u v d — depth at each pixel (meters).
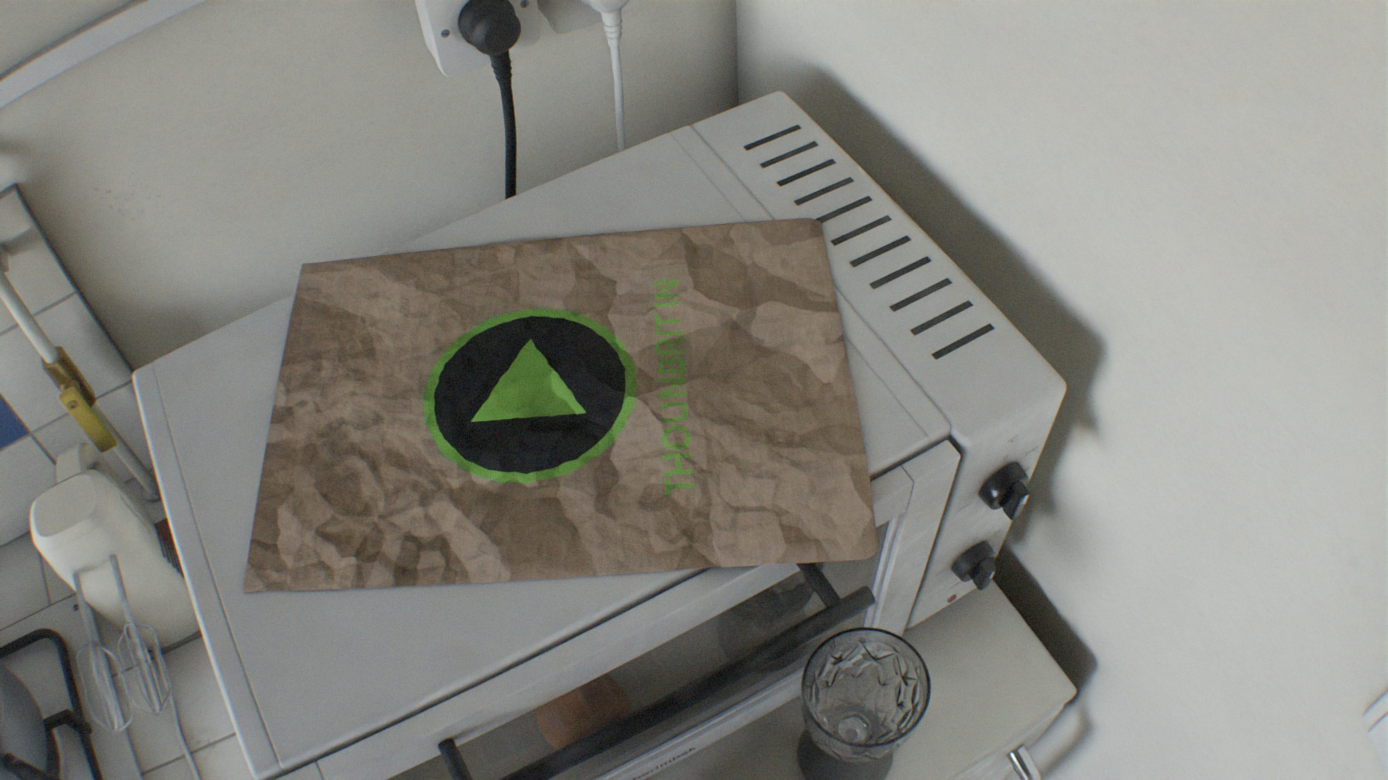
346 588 0.570
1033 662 0.823
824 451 0.605
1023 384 0.626
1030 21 0.582
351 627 0.557
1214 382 0.569
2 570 0.885
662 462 0.607
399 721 0.532
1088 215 0.616
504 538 0.583
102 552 0.713
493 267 0.704
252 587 0.571
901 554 0.675
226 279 0.852
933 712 0.806
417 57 0.797
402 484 0.607
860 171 0.741
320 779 0.509
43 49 0.613
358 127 0.816
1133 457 0.676
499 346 0.664
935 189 0.765
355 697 0.532
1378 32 0.349
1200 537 0.637
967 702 0.808
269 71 0.737
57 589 0.873
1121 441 0.682
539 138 0.921
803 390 0.631
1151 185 0.551
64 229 0.728
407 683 0.536
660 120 0.978
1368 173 0.397
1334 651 0.534
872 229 0.707
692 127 0.780
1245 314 0.522
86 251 0.754
